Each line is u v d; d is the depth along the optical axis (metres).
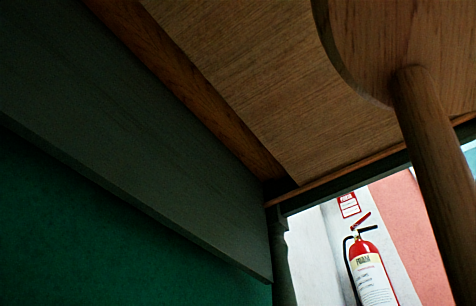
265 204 0.714
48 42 0.355
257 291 0.645
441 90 0.256
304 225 1.171
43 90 0.319
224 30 0.427
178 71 0.547
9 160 0.318
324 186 0.682
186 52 0.446
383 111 0.549
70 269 0.324
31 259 0.294
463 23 0.214
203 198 0.504
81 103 0.360
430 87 0.222
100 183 0.347
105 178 0.342
